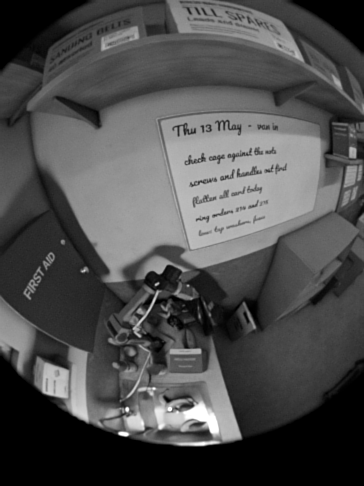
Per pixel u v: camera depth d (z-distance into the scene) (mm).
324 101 272
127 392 197
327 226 656
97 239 555
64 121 299
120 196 487
